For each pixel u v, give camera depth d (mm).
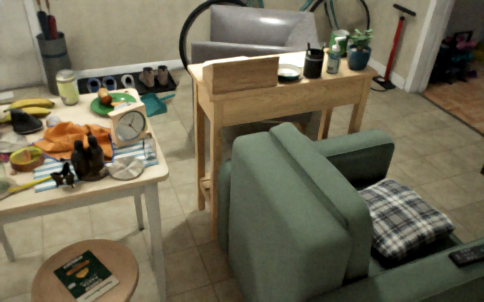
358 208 1064
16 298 1729
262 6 3166
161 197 2268
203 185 2022
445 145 2811
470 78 3711
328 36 4018
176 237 2039
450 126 3018
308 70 1698
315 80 1702
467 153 2745
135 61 3425
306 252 1022
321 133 2235
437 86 3548
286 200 1134
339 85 1774
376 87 3481
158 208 1373
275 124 2933
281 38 2660
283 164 1264
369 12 3692
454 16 4069
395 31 3438
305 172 1205
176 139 2727
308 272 1049
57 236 2011
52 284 1260
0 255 1904
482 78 3722
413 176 2519
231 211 1517
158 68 3210
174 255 1949
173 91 3264
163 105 3031
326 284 1106
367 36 1724
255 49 2168
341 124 2973
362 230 1070
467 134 2938
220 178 1568
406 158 2668
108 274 1294
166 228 2085
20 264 1869
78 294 1232
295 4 3692
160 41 3411
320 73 1713
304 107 1768
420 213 1483
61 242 1982
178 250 1974
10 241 1842
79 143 1165
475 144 2838
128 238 2021
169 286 1810
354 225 1054
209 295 1782
